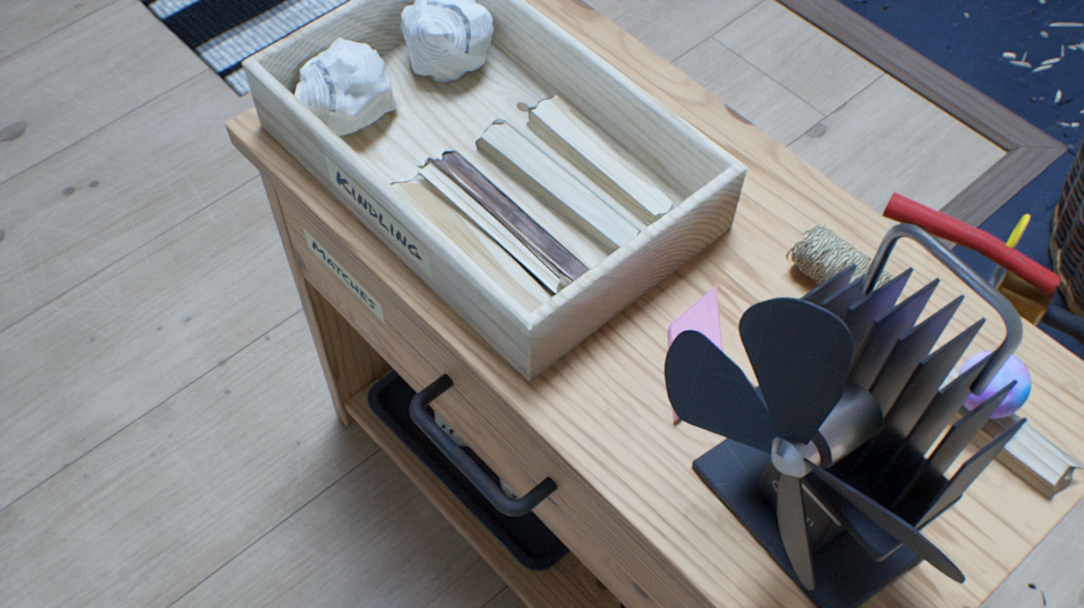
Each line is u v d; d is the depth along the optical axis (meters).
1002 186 1.157
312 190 0.654
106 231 1.154
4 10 1.342
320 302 0.851
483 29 0.664
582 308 0.562
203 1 1.337
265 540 0.965
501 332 0.567
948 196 1.166
